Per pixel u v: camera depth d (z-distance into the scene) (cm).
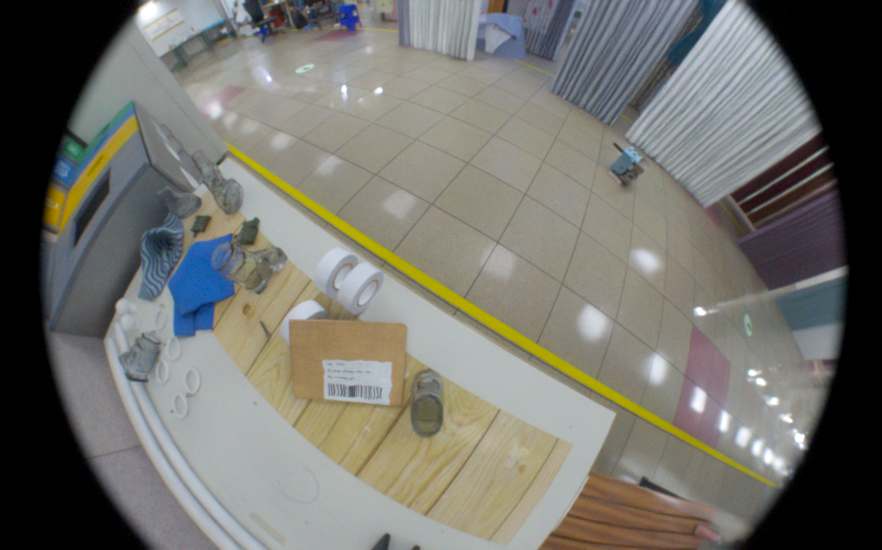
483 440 20.4
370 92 162.5
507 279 108.7
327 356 19.5
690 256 129.8
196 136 92.6
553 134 157.6
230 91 177.1
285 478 16.5
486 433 20.7
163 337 19.4
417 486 18.0
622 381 93.2
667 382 93.0
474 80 182.0
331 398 19.7
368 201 118.7
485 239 115.5
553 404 22.2
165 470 11.1
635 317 106.6
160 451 12.5
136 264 22.9
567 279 111.3
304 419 19.4
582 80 155.1
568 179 138.8
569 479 18.7
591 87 155.4
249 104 159.5
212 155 112.9
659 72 159.3
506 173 134.0
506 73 198.0
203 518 10.1
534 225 121.4
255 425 18.3
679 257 127.4
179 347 19.2
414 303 25.4
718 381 92.5
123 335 16.8
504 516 16.8
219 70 221.5
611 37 105.9
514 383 23.0
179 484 11.3
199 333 20.9
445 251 111.3
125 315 16.3
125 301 17.5
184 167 44.1
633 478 72.3
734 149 95.0
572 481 18.6
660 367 96.3
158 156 23.7
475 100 165.5
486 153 139.3
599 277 113.6
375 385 21.2
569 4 153.6
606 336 101.7
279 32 295.6
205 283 22.2
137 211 20.1
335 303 24.4
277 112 151.0
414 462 19.0
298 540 13.2
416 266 107.5
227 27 366.5
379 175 125.8
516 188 130.0
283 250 26.3
